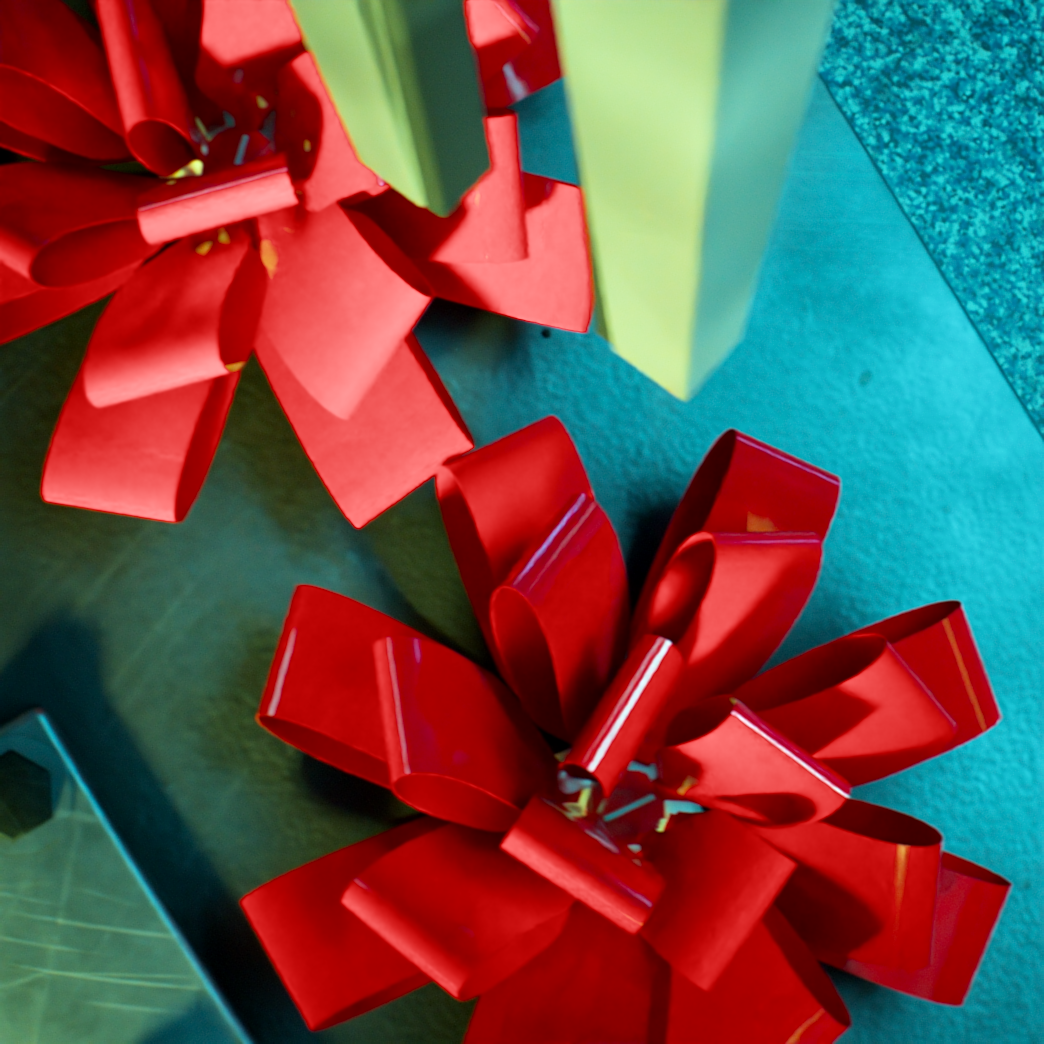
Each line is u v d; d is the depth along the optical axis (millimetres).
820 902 281
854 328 330
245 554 288
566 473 291
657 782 292
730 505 293
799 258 330
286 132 281
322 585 291
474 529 288
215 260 271
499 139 275
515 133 277
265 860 279
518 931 256
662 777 287
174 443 266
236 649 284
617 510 310
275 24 269
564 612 268
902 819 282
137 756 275
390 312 265
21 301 274
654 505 312
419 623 295
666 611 284
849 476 324
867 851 274
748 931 258
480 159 128
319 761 285
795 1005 264
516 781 270
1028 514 334
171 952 263
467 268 295
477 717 267
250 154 295
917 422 331
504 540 281
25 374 282
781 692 290
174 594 283
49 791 258
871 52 1312
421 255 285
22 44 257
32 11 264
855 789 313
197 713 280
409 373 281
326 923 262
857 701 279
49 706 272
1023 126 1340
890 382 331
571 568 270
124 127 255
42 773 258
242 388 293
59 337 285
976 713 304
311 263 277
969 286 1299
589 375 313
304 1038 274
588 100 95
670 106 89
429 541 298
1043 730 326
